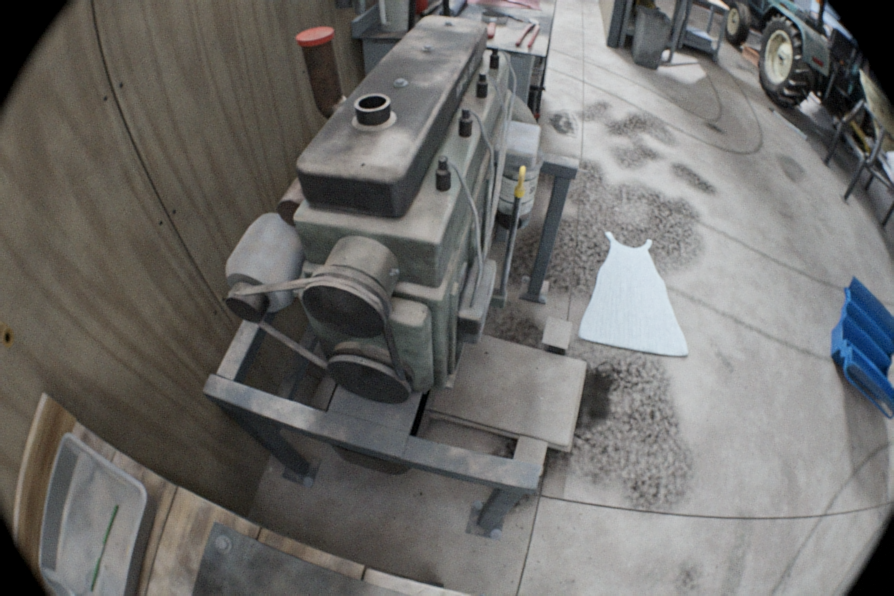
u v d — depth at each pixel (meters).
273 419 0.816
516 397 1.447
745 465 1.356
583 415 1.500
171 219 0.749
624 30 3.212
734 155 2.478
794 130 2.900
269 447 1.100
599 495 1.339
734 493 1.299
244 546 0.452
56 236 0.459
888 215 2.159
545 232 1.487
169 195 0.721
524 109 1.080
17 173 0.333
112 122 0.512
